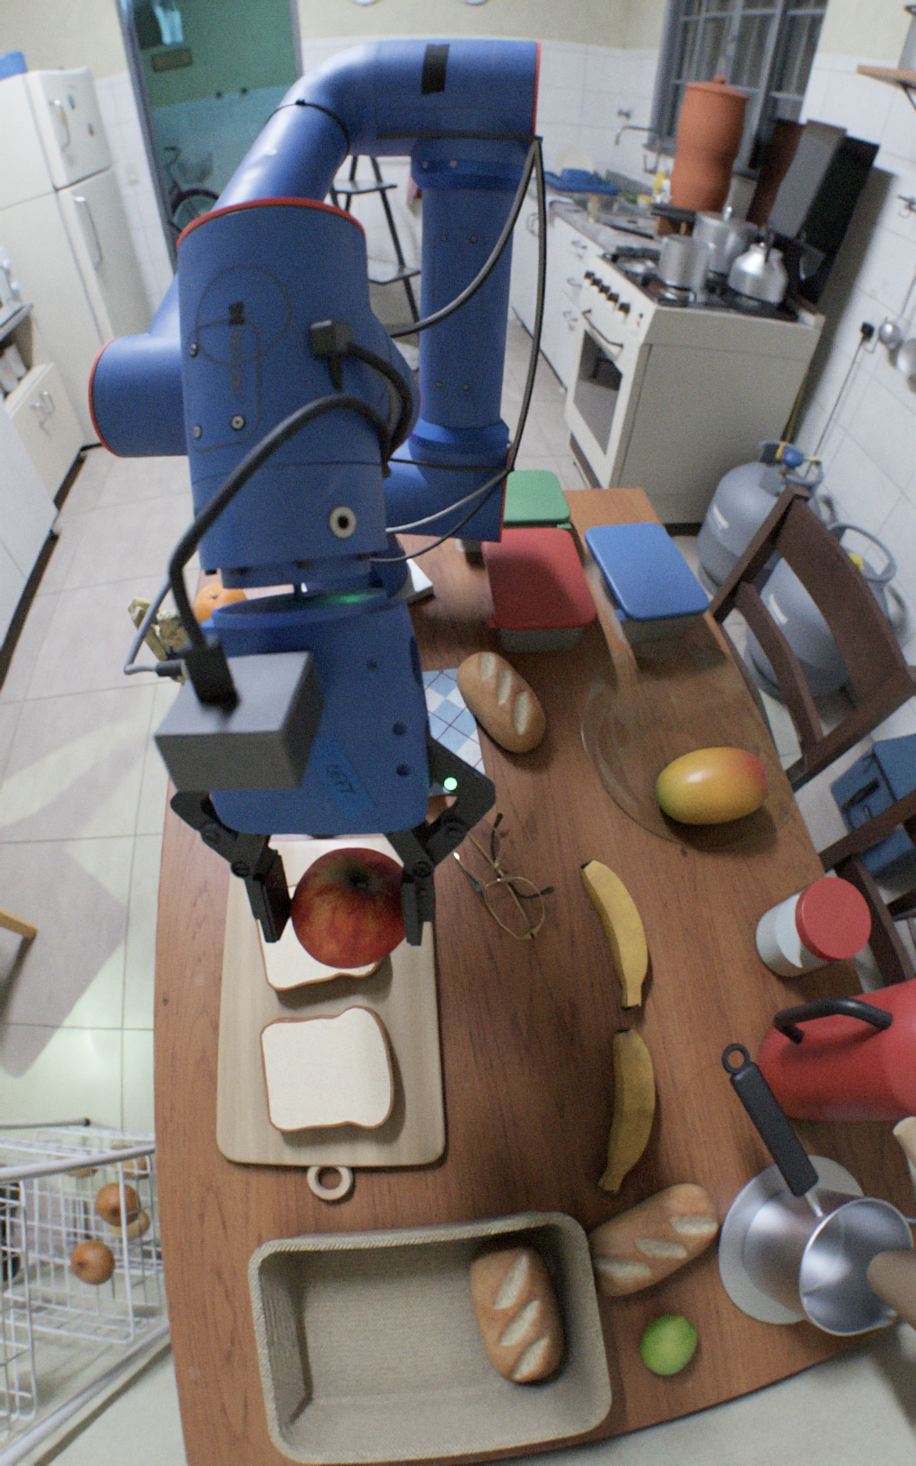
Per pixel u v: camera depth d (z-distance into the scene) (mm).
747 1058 381
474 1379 320
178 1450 293
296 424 161
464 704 709
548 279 2367
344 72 342
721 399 1561
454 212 433
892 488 1330
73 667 1712
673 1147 439
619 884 557
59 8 1370
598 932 560
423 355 551
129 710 1620
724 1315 340
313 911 281
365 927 280
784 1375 296
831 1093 358
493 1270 354
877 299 1180
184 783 169
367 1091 445
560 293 2260
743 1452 235
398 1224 408
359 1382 318
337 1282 373
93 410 289
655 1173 426
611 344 1516
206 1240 389
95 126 1574
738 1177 416
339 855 307
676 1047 492
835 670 1410
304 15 1670
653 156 2018
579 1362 312
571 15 1747
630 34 1781
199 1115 456
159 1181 417
